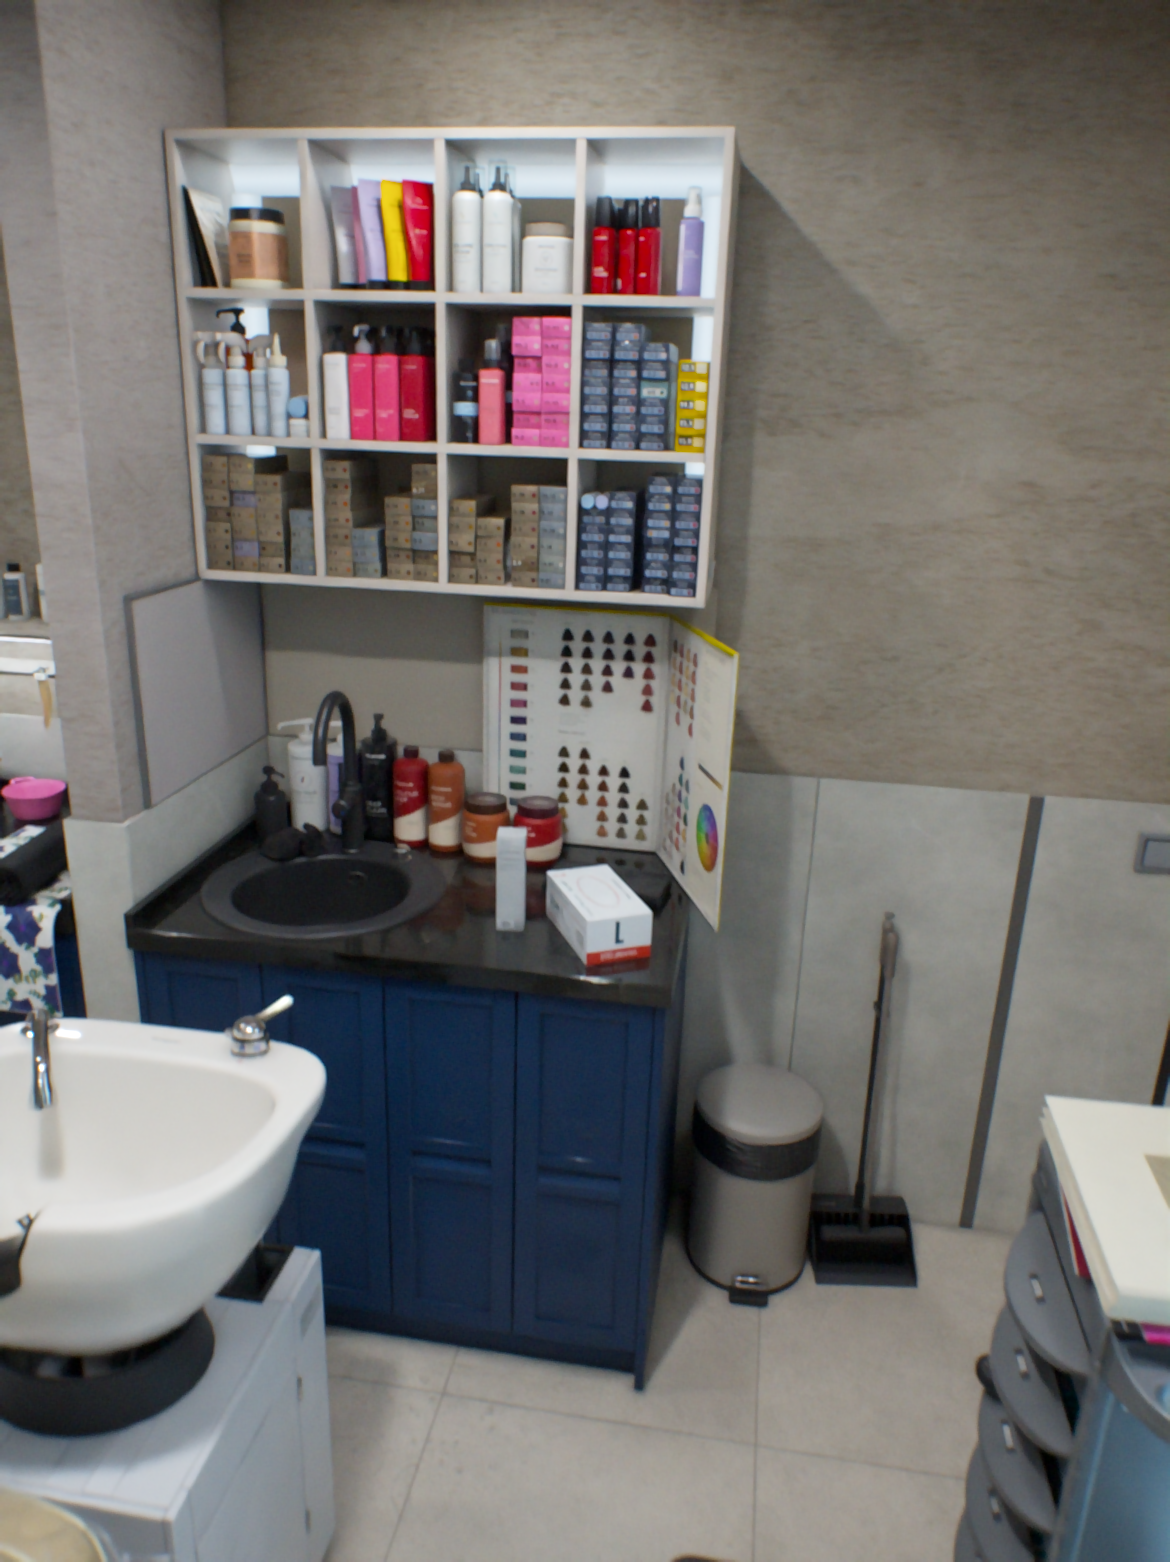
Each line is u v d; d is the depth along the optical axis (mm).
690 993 2609
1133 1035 2465
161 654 2096
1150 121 1956
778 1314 2411
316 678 2519
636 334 1964
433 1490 1998
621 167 2070
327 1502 1838
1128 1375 1174
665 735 2371
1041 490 2166
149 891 2122
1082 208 2012
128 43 1858
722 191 1861
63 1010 2182
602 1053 1989
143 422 1992
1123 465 2129
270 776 2469
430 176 2134
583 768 2437
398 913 2128
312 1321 1700
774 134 2055
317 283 2037
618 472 2259
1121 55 1934
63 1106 1595
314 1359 1722
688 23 2023
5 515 2531
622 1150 2037
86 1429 1392
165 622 2101
